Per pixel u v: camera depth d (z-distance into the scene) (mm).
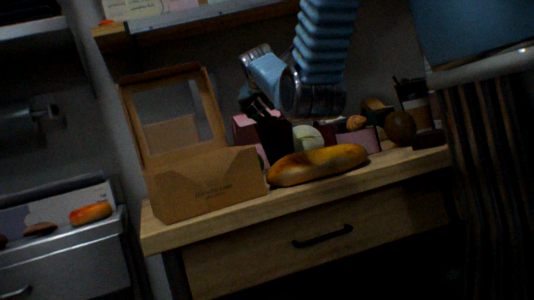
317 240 1052
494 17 704
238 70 1770
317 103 882
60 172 1665
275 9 1642
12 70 1635
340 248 1100
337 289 1736
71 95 1668
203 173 1050
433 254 1920
